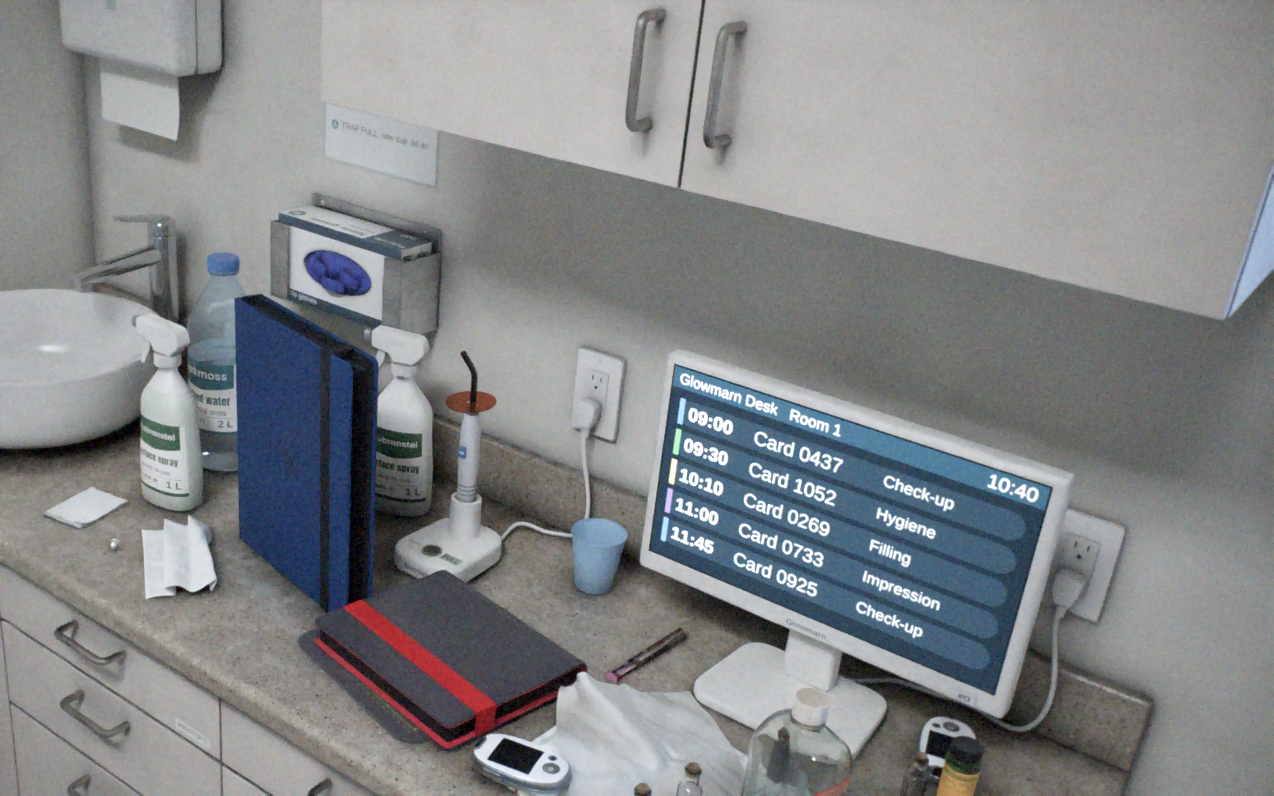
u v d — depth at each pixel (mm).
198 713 1566
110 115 2116
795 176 1129
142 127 2072
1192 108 928
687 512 1507
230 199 2089
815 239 1490
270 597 1624
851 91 1077
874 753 1426
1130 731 1408
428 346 1758
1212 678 1360
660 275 1632
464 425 1665
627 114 1171
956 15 1008
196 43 1940
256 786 1540
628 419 1729
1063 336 1352
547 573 1723
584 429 1740
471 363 1623
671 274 1622
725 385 1425
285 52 1919
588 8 1207
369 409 1486
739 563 1483
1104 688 1413
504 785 1338
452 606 1564
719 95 1116
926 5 1020
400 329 1822
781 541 1440
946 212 1058
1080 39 960
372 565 1562
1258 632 1319
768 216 1518
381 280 1826
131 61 1980
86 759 1776
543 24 1242
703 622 1641
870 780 1384
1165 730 1407
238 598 1618
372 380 1468
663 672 1537
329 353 1460
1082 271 1006
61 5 2042
